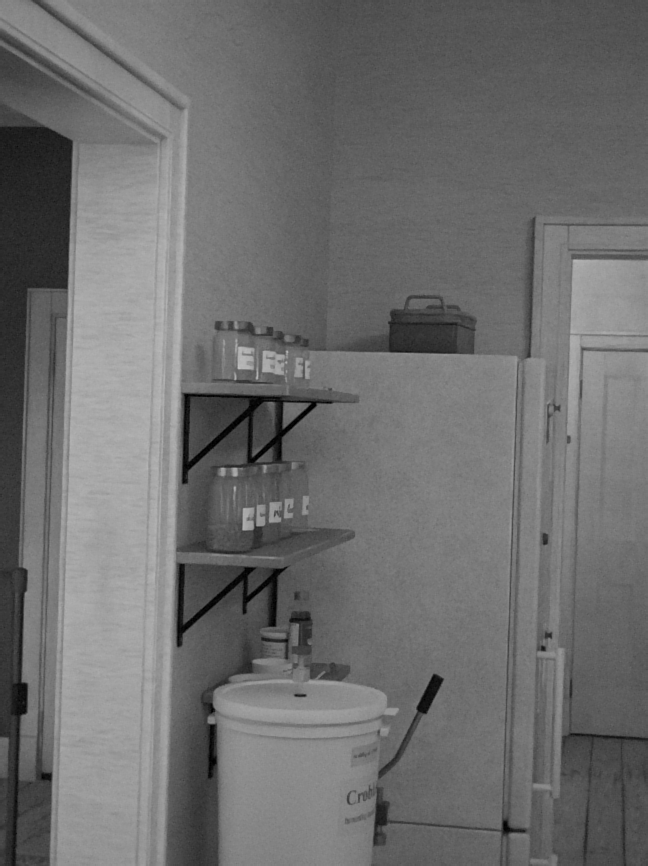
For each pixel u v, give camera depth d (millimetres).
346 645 3423
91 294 2556
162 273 2543
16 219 6451
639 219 3877
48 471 6422
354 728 2585
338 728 2566
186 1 2671
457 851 3375
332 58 4010
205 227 2842
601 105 3923
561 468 3940
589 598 7726
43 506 6407
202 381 2857
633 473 7694
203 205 2823
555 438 3925
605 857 5552
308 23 3695
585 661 7730
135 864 2543
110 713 2549
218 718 2648
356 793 2603
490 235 3976
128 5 2362
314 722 2548
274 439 3222
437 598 3384
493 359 3361
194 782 2897
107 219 2551
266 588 3449
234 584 2730
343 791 2583
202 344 2849
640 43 3904
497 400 3360
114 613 2548
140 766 2551
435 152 4004
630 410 7699
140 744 2548
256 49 3186
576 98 3935
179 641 2741
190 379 2776
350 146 4047
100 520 2553
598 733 7717
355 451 3420
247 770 2584
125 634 2544
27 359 6413
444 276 3999
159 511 2556
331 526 3430
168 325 2572
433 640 3386
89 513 2556
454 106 3995
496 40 3974
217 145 2906
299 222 3669
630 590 7695
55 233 6418
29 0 1928
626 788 6630
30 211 6439
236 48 3023
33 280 6436
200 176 2797
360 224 4042
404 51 4020
